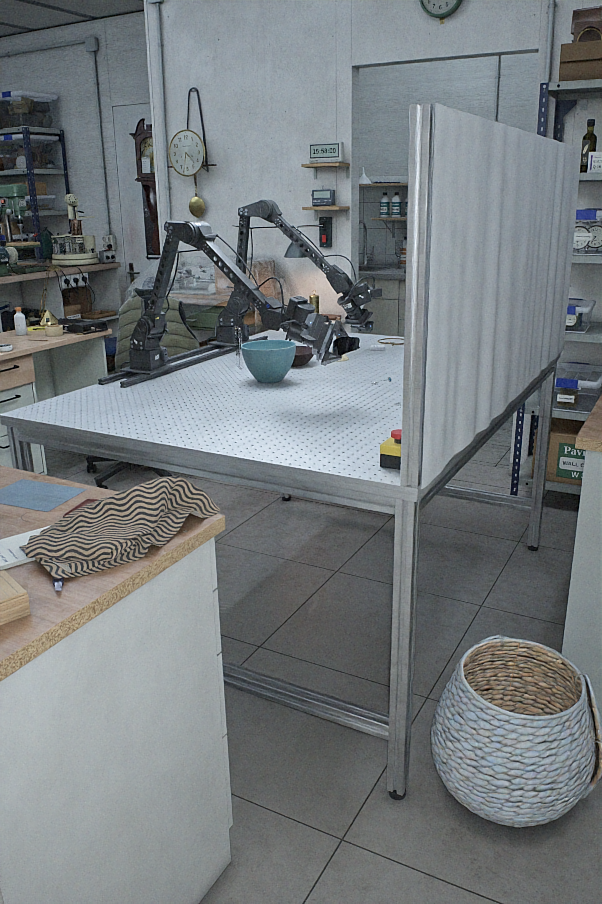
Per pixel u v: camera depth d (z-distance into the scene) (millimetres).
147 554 1279
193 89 4220
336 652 2477
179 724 1420
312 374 2565
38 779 1098
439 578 2944
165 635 1339
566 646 2007
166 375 2586
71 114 5727
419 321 1450
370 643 2524
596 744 1813
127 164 5614
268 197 4204
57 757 1129
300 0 3782
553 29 3277
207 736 1519
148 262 5789
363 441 1863
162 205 4564
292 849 1720
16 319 3983
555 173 2309
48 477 1640
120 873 1314
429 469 1573
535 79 5039
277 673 2372
